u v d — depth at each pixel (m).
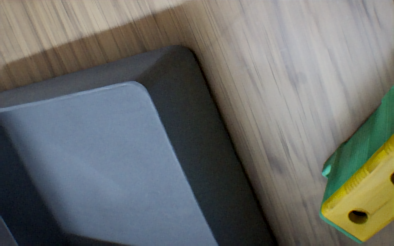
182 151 0.194
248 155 0.236
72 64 0.295
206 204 0.197
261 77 0.215
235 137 0.237
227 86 0.228
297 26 0.195
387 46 0.177
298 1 0.191
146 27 0.246
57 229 0.378
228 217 0.210
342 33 0.185
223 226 0.203
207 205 0.198
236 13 0.211
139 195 0.298
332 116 0.201
